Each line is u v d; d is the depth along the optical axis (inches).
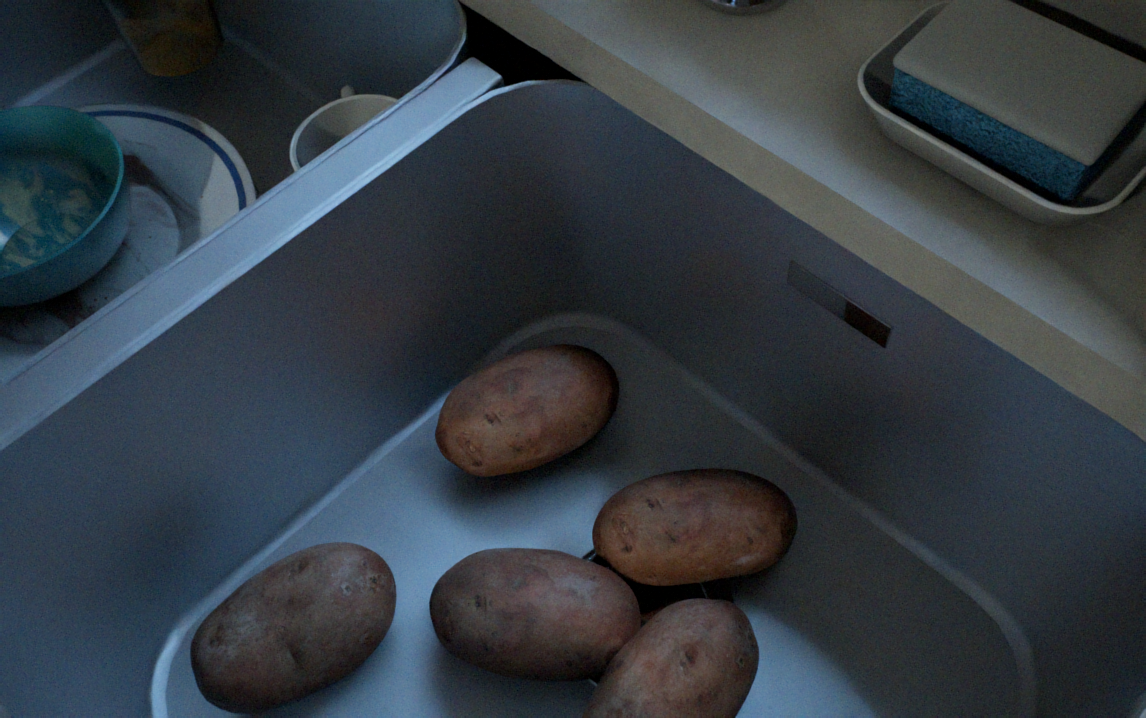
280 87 32.65
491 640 21.20
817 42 20.88
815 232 20.18
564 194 24.58
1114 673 18.51
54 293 26.79
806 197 19.51
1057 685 21.32
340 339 22.78
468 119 22.11
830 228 19.60
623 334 27.35
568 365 24.45
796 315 22.14
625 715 20.09
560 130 23.18
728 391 25.87
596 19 21.44
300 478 24.25
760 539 22.27
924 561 23.86
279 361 21.78
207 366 20.42
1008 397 19.19
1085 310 17.32
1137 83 17.66
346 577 21.75
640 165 22.83
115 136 30.63
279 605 21.40
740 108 19.99
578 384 24.28
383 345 23.93
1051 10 20.22
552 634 21.20
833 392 22.86
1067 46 18.18
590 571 22.00
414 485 25.29
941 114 18.35
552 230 25.44
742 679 20.72
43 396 18.54
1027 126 17.31
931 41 18.35
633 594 22.29
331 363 22.97
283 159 31.04
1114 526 19.05
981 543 22.39
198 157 30.06
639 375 26.72
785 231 20.77
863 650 22.84
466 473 25.41
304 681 21.48
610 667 20.87
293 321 21.47
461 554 24.32
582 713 22.33
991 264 17.87
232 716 22.53
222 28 34.05
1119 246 17.98
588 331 27.48
